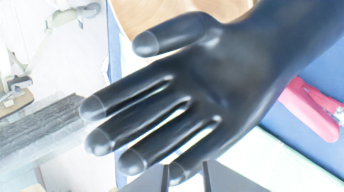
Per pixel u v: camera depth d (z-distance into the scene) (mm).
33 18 3795
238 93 340
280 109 662
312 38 378
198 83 340
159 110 316
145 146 290
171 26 325
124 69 1065
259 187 117
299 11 388
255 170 748
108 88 323
